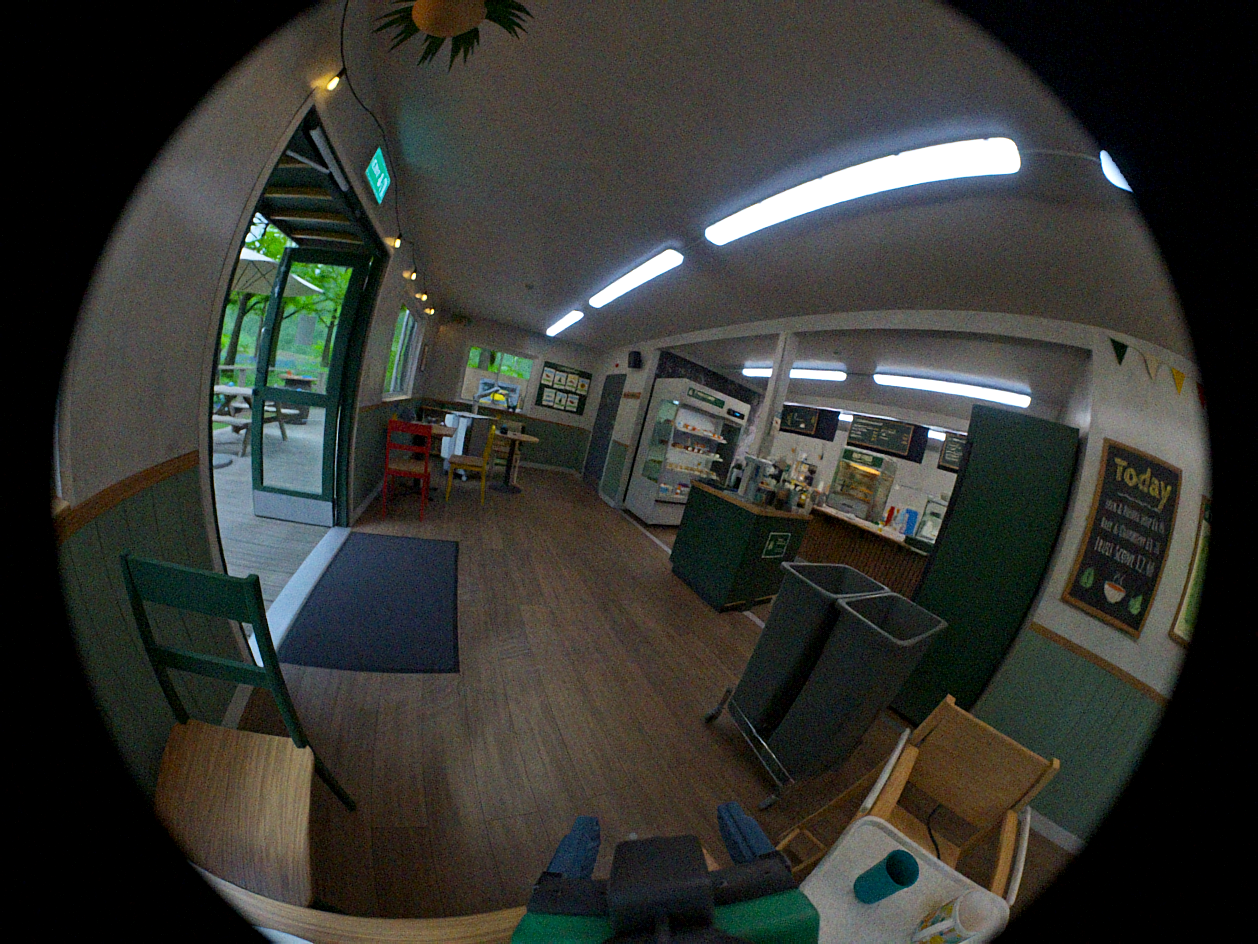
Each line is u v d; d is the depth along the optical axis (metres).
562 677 1.366
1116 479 0.425
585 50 0.460
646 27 0.355
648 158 1.008
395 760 0.693
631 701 1.318
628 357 4.323
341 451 1.796
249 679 0.290
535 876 0.493
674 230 1.565
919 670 1.286
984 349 1.307
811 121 0.578
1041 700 0.568
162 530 0.281
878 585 1.116
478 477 4.278
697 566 2.553
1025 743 0.544
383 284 1.652
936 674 1.191
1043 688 0.583
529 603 1.880
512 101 0.694
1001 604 0.974
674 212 1.388
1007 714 0.701
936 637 1.254
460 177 1.206
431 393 4.643
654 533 3.893
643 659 1.639
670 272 2.126
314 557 1.466
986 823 0.197
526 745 0.956
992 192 0.409
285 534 1.516
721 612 2.334
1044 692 0.570
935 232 0.776
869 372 2.705
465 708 1.026
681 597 2.457
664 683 1.483
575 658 1.520
